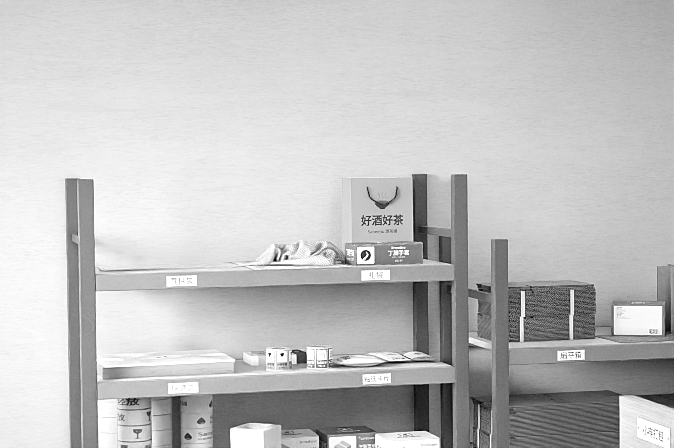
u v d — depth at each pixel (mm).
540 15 5494
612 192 5586
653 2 5598
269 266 4960
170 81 5182
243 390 4823
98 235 5142
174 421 5227
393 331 5403
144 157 5170
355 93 5339
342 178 5257
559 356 4968
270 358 4944
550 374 5552
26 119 5071
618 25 5568
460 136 5438
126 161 5156
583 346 4993
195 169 5213
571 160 5543
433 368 4973
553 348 4963
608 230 5587
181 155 5200
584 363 5583
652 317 5213
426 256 5384
